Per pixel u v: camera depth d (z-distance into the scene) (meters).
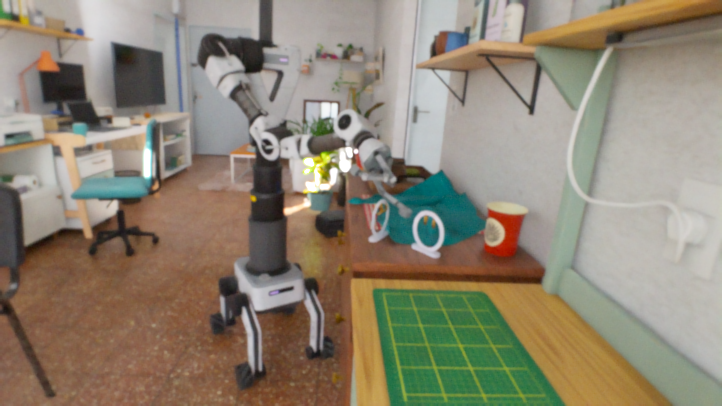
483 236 0.993
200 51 1.276
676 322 0.515
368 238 0.933
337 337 1.886
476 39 1.027
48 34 2.990
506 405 0.464
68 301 2.032
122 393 1.456
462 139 1.478
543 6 0.907
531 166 0.938
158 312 1.993
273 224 1.561
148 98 4.476
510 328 0.625
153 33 4.914
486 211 1.209
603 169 0.678
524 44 0.649
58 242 2.747
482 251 0.895
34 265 2.390
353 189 1.393
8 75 2.762
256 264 1.609
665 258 0.539
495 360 0.545
